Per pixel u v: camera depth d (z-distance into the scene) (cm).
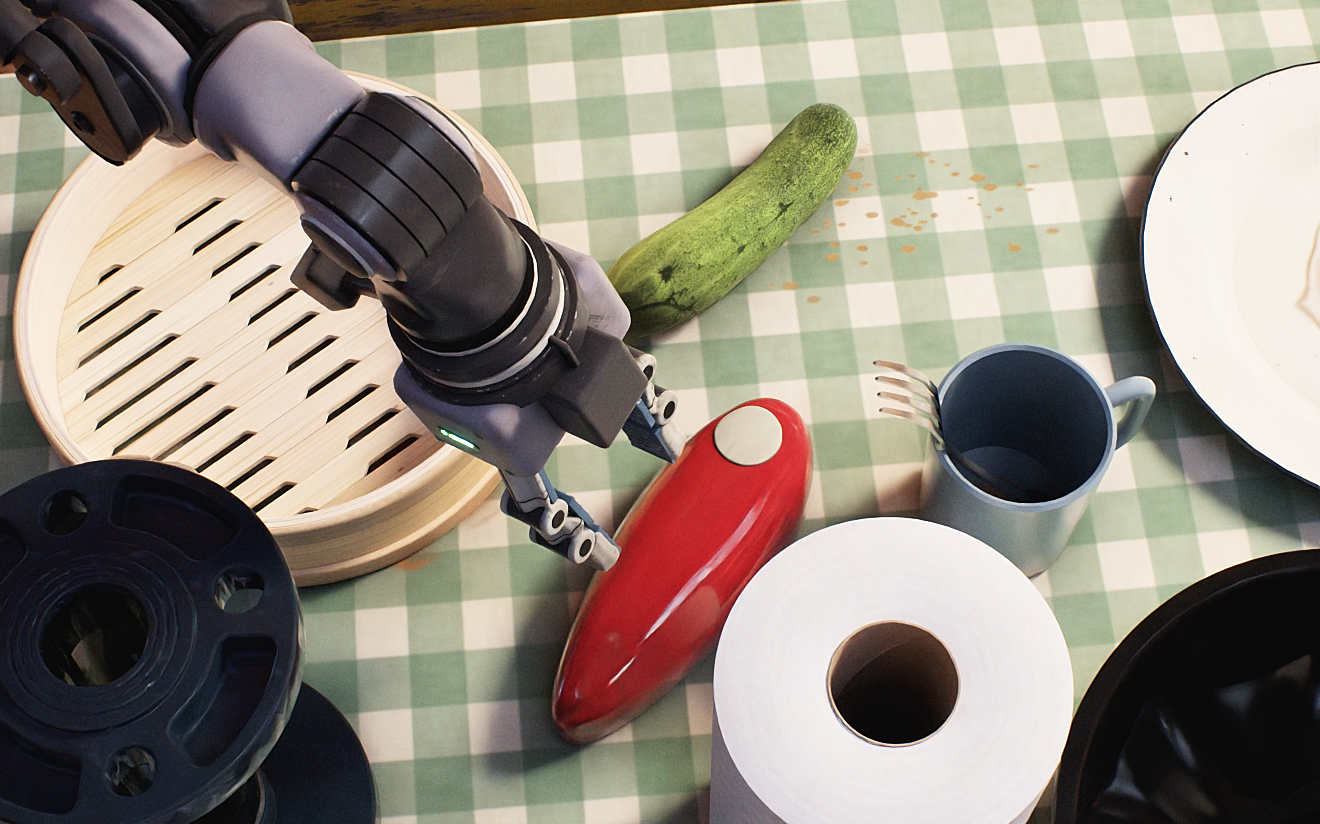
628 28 112.6
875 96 110.2
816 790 70.3
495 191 102.4
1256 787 92.2
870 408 102.2
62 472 78.8
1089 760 90.2
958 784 70.2
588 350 75.4
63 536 77.4
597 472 101.0
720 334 104.2
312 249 80.1
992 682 71.8
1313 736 93.1
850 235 106.5
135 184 105.6
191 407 101.1
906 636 73.8
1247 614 90.5
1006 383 95.3
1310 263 104.7
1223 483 99.9
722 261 101.5
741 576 94.5
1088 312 104.2
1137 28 111.9
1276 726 94.0
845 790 70.2
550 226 107.2
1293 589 89.0
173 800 72.0
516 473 77.8
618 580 94.2
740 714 71.5
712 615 94.1
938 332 103.9
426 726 95.6
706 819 93.3
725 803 76.8
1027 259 105.7
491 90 111.0
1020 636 72.5
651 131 109.6
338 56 112.3
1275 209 106.2
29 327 98.0
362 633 97.7
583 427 76.0
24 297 98.6
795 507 96.1
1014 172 108.0
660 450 89.5
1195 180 105.4
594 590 94.6
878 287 105.1
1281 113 107.2
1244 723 94.5
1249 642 93.0
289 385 101.5
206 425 102.6
